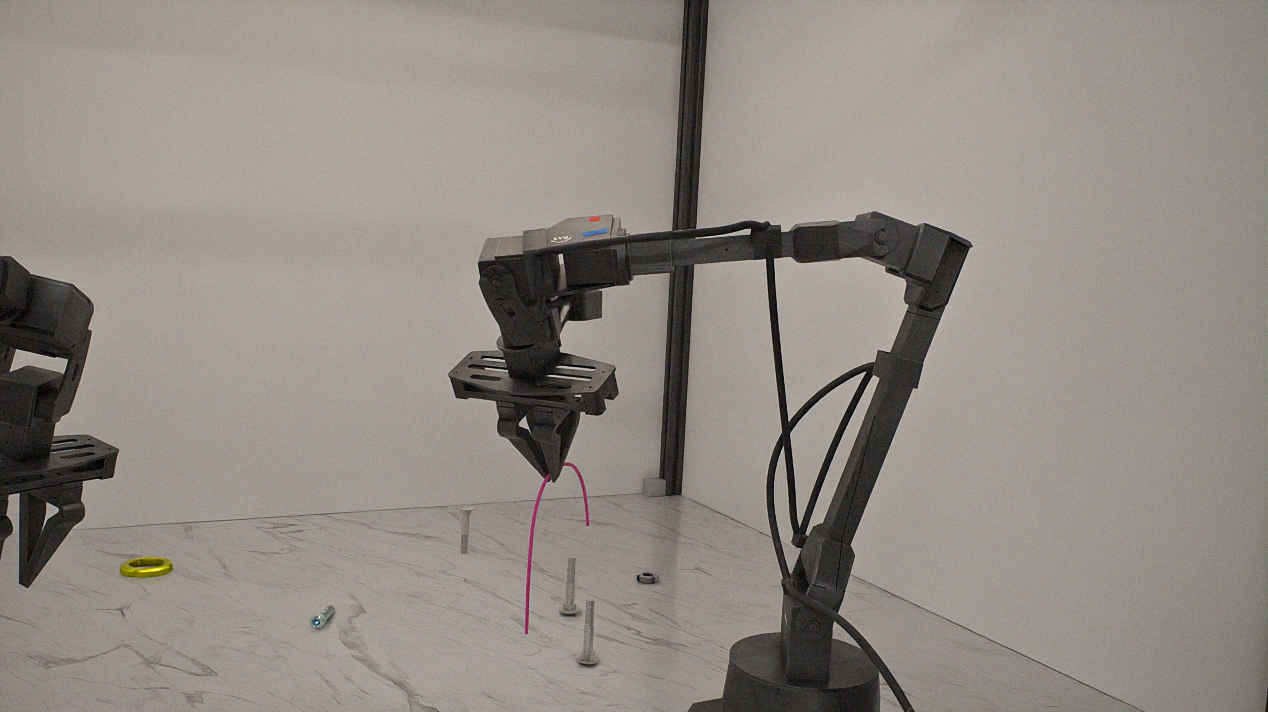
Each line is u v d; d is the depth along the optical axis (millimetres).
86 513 1467
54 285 755
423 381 1654
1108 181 1078
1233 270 961
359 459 1624
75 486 887
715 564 1455
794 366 1554
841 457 1458
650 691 1032
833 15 1472
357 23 1552
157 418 1493
